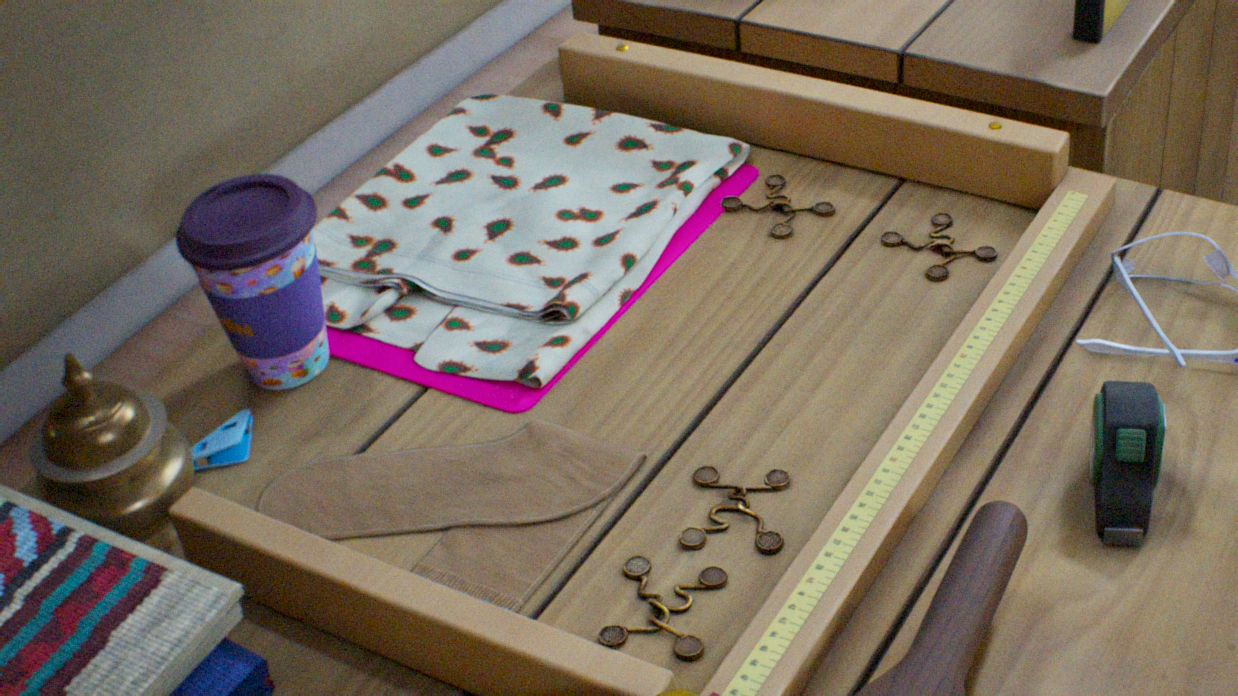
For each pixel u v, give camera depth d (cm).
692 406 93.6
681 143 114.5
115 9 217.4
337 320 99.4
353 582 75.2
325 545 77.1
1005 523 78.0
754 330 99.4
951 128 109.1
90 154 220.7
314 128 266.0
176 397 94.2
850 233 107.9
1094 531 85.5
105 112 221.2
